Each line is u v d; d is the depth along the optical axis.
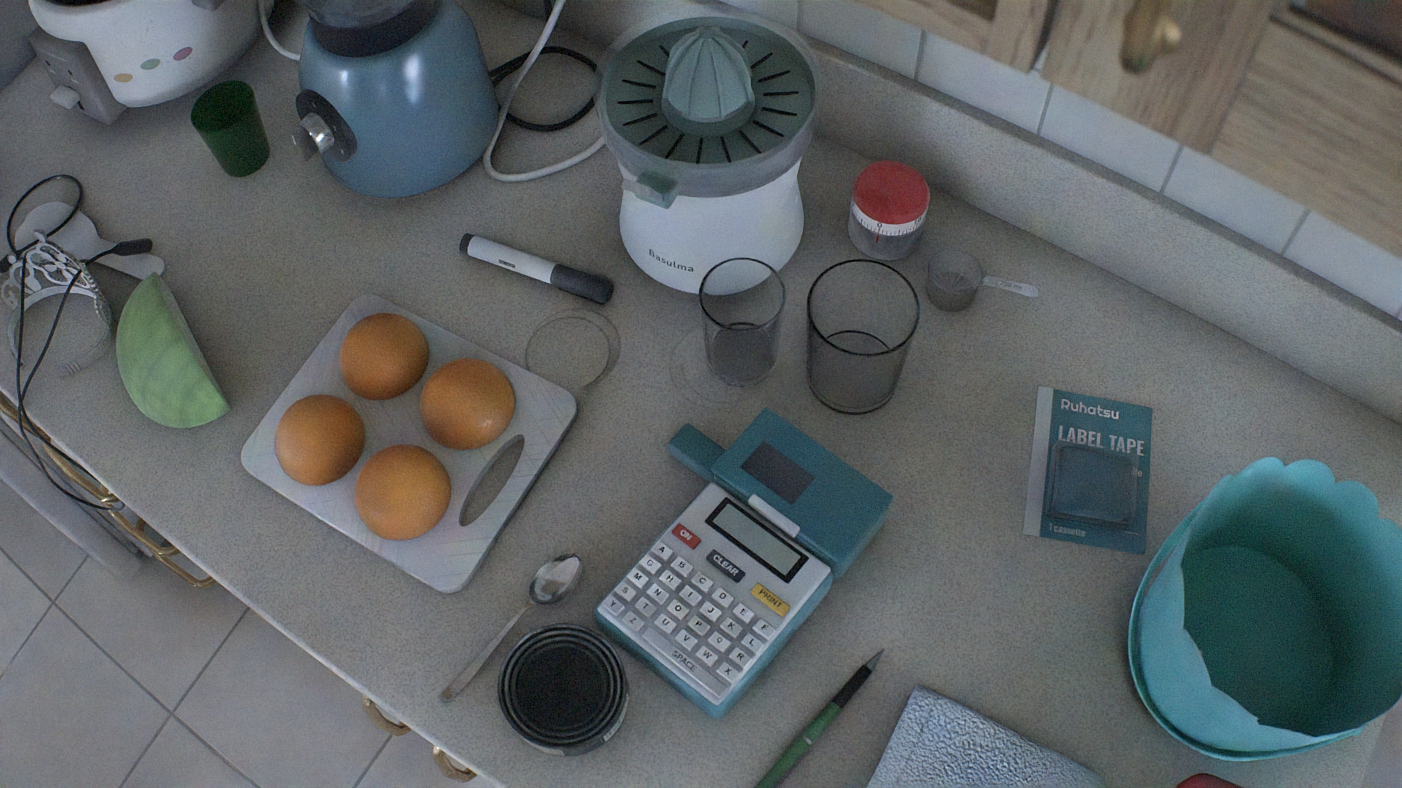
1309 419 0.847
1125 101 0.393
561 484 0.831
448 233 0.949
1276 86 0.347
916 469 0.833
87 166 1.007
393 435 0.842
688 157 0.786
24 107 1.057
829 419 0.855
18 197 0.991
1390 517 0.800
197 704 1.636
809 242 0.939
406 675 0.756
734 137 0.799
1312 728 0.705
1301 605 0.764
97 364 0.888
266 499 0.825
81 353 0.894
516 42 1.067
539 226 0.951
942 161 0.934
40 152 1.021
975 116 0.877
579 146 0.995
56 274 0.939
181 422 0.849
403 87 0.869
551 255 0.935
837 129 0.976
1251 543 0.783
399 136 0.898
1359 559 0.709
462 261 0.934
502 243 0.943
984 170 0.913
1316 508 0.722
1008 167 0.895
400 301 0.915
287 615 0.778
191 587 1.739
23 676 1.645
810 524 0.763
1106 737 0.726
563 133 1.004
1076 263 0.926
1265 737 0.628
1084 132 0.836
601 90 0.808
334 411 0.821
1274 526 0.758
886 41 0.879
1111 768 0.715
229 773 1.581
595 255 0.935
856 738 0.733
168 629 1.700
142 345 0.823
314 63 0.865
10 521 1.793
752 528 0.769
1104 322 0.896
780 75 0.825
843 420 0.855
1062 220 0.906
